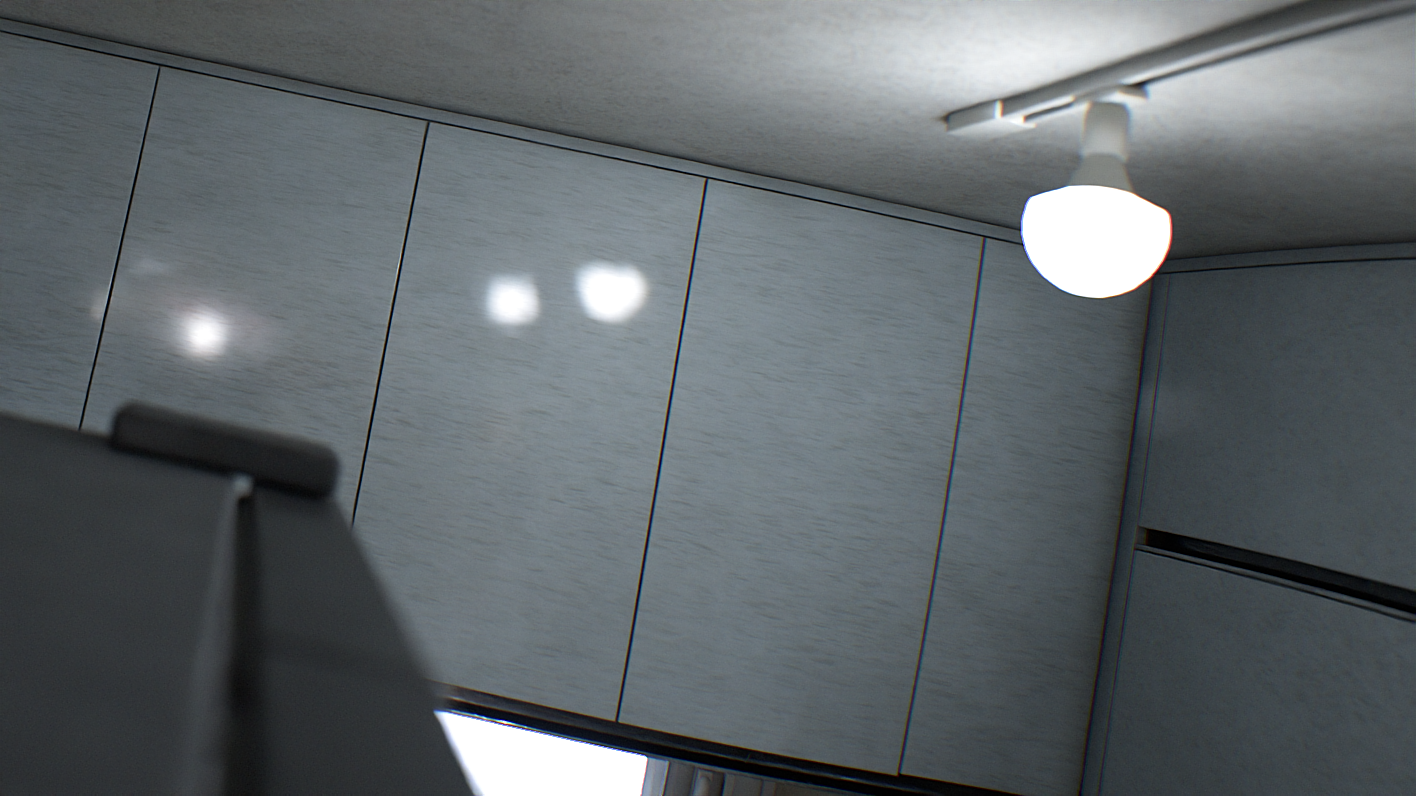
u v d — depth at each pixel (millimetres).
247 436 751
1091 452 1762
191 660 329
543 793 2170
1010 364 1781
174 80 1857
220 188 1836
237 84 1854
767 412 1781
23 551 416
